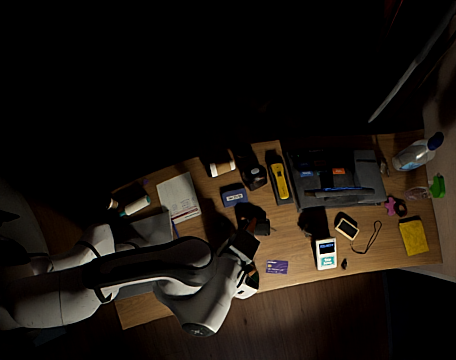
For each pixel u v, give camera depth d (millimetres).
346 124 1405
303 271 1069
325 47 1309
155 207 930
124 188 876
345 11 1200
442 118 761
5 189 1452
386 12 848
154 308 1087
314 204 924
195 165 875
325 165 857
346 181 887
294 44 1249
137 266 413
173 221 957
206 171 891
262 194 946
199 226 979
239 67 1283
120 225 940
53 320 379
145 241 956
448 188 819
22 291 327
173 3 1025
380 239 1027
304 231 986
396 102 939
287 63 1329
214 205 951
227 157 872
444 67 744
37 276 350
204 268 466
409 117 891
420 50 608
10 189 1452
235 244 601
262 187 935
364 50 1083
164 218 937
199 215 962
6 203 1480
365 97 1127
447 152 769
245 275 628
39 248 1605
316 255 1040
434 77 774
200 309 544
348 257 1054
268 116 1383
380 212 982
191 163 869
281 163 868
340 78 1310
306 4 1133
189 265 452
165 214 931
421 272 1310
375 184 850
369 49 935
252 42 1189
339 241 1029
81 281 381
